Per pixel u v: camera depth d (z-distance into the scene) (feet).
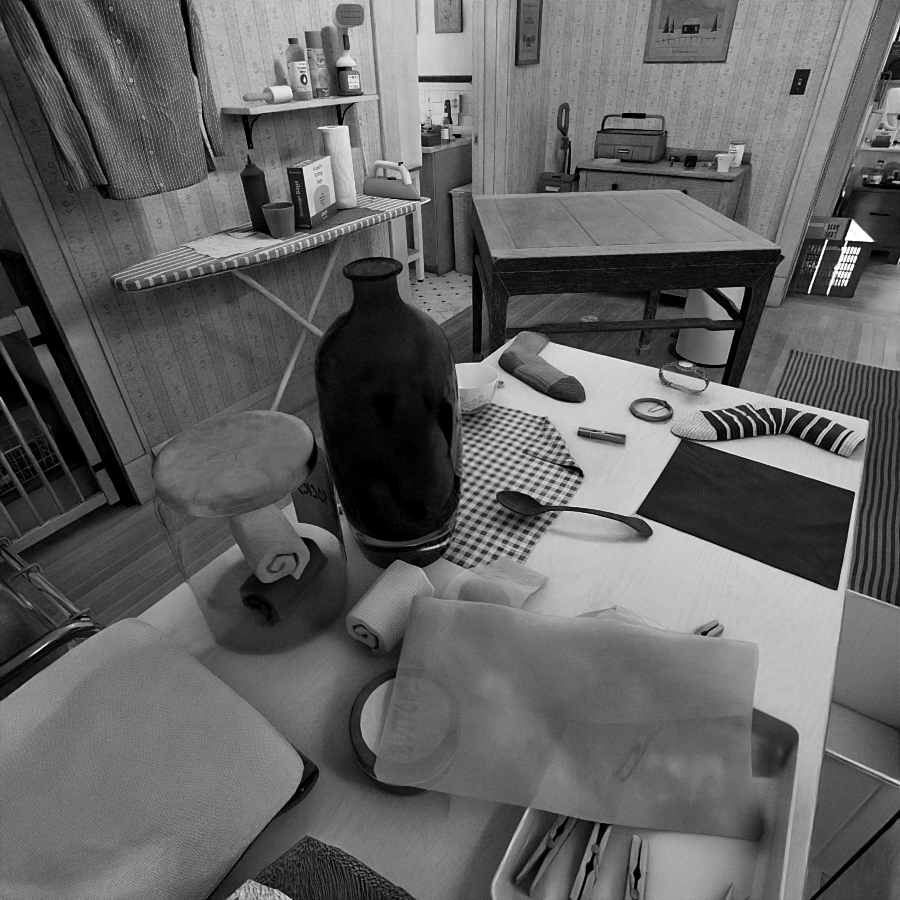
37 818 1.367
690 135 11.013
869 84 11.638
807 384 8.933
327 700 1.742
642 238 6.364
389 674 1.661
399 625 1.823
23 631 2.696
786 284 11.511
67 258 5.422
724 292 8.784
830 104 9.585
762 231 11.120
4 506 6.127
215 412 7.499
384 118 8.264
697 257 5.986
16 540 5.952
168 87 4.976
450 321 11.400
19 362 6.886
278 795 1.370
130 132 4.917
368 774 1.478
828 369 9.331
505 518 2.394
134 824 1.345
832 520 2.331
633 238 6.373
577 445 2.820
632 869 1.327
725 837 1.406
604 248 6.084
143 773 1.444
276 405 7.491
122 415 6.387
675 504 2.434
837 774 3.221
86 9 4.373
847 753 4.313
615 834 1.418
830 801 3.357
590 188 11.239
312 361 8.690
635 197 8.074
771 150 10.405
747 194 10.958
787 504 2.418
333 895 0.948
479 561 2.195
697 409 3.069
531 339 3.705
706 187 10.085
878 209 13.290
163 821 1.344
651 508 2.417
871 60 11.448
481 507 2.455
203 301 6.851
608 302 12.034
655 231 6.598
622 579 2.108
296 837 1.438
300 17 6.745
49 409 6.919
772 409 2.933
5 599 2.573
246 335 7.530
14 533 5.939
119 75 4.716
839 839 3.480
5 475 6.253
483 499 2.498
